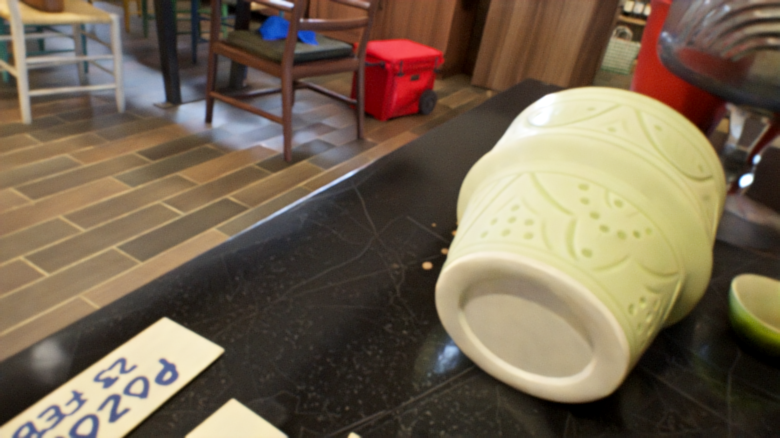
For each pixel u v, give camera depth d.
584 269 0.136
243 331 0.175
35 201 1.865
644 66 0.408
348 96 3.469
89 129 2.429
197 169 2.261
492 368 0.173
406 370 0.171
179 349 0.162
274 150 2.555
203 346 0.165
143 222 1.858
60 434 0.132
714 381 0.191
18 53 2.237
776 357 0.203
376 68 3.062
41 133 2.318
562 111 0.175
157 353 0.159
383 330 0.186
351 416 0.153
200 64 3.556
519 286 0.146
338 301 0.196
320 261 0.216
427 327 0.191
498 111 0.440
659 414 0.173
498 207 0.156
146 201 1.979
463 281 0.155
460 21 4.071
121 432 0.135
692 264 0.155
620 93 0.175
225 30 3.890
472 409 0.162
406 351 0.179
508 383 0.173
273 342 0.173
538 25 3.921
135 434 0.137
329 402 0.156
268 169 2.368
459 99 3.824
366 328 0.186
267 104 3.093
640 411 0.172
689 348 0.205
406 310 0.198
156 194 2.033
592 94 0.178
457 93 3.955
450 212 0.271
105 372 0.150
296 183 2.295
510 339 0.161
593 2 3.779
